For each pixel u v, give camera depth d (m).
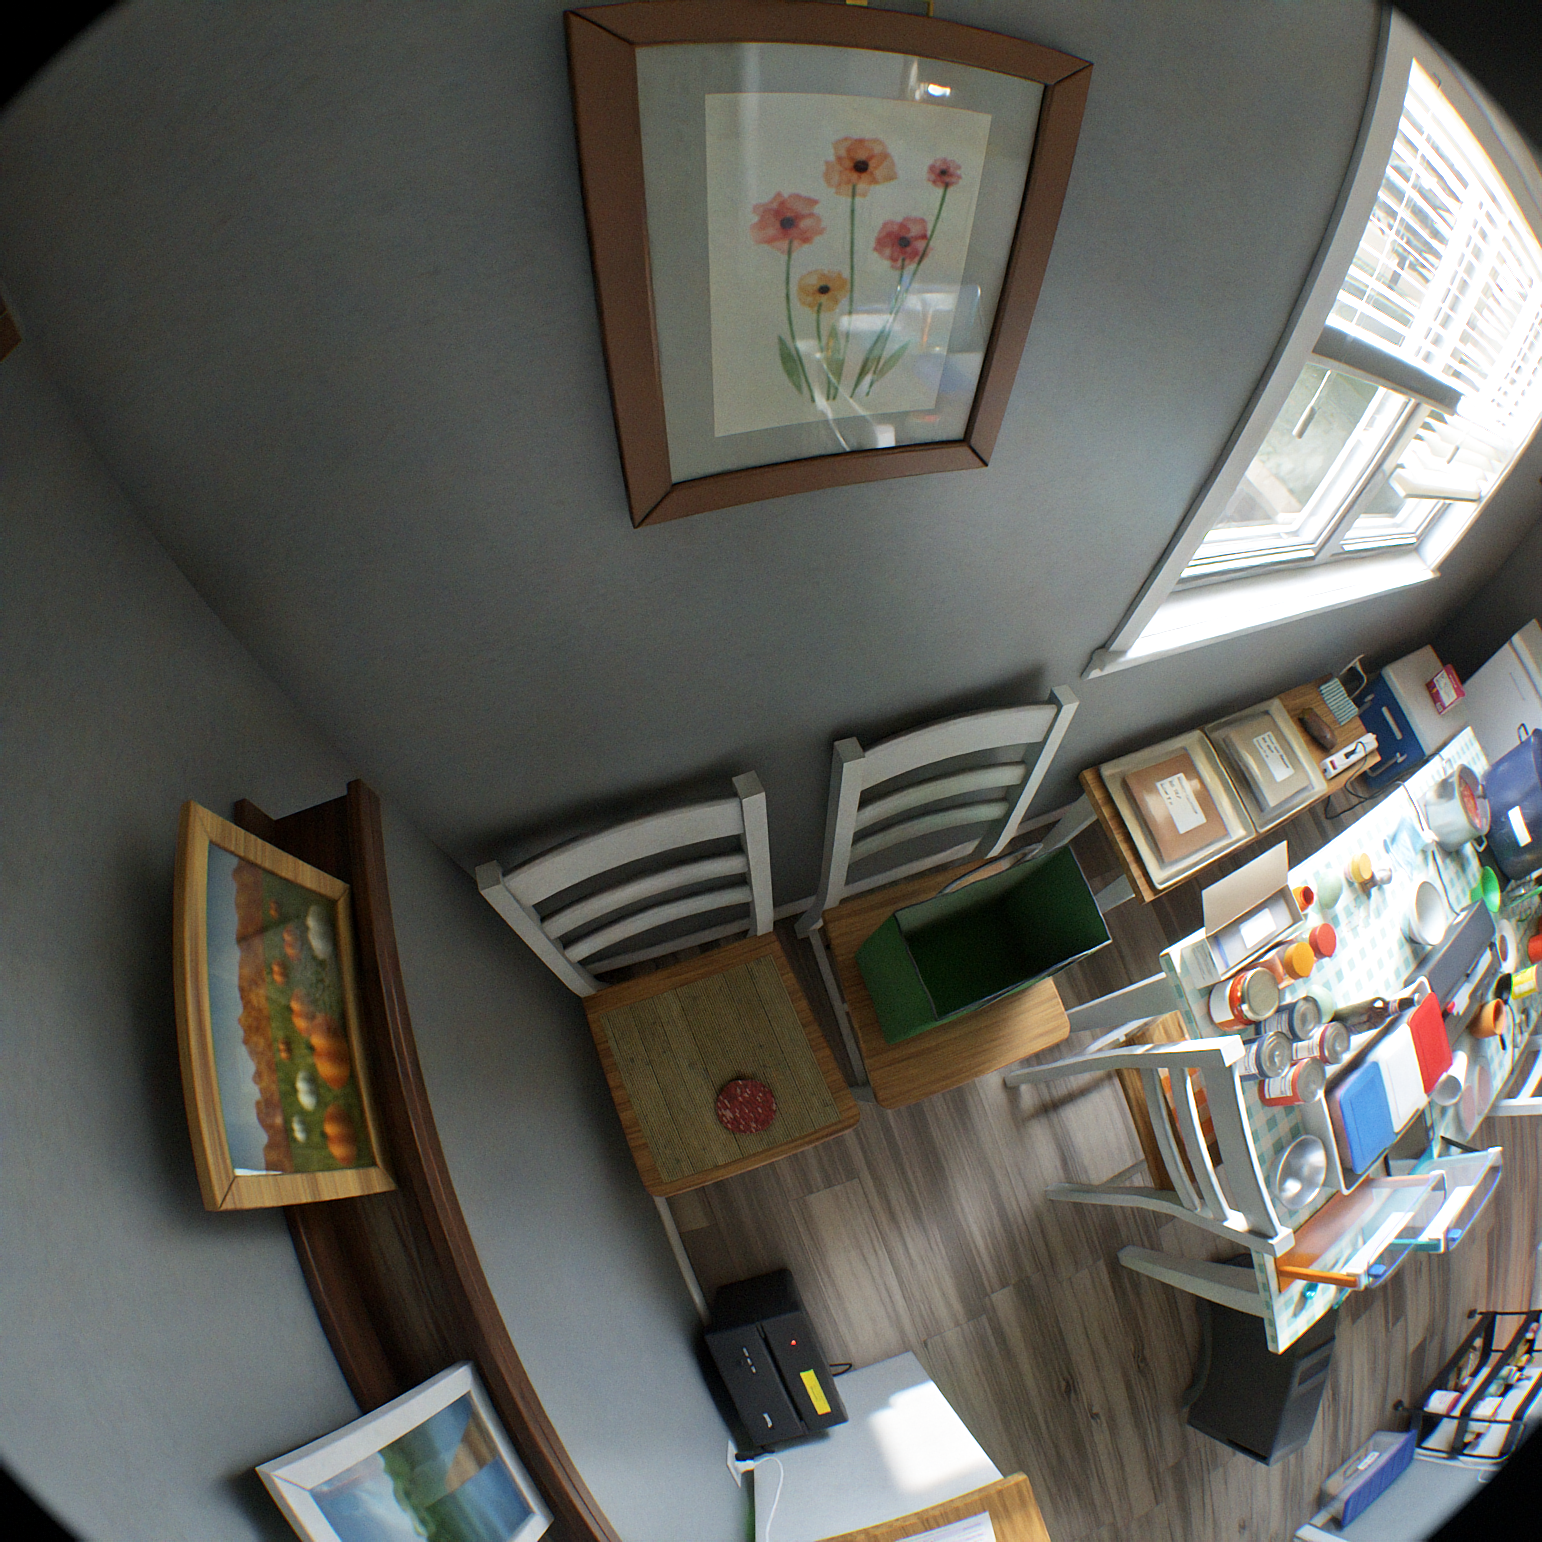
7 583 0.159
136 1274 0.132
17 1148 0.103
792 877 1.466
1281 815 1.342
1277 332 0.407
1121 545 0.705
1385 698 1.704
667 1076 1.136
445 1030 0.646
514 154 0.208
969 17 0.157
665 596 0.574
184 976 0.218
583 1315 0.625
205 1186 0.179
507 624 0.535
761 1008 1.192
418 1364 0.258
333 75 0.118
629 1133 1.090
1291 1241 0.553
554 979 1.263
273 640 0.437
